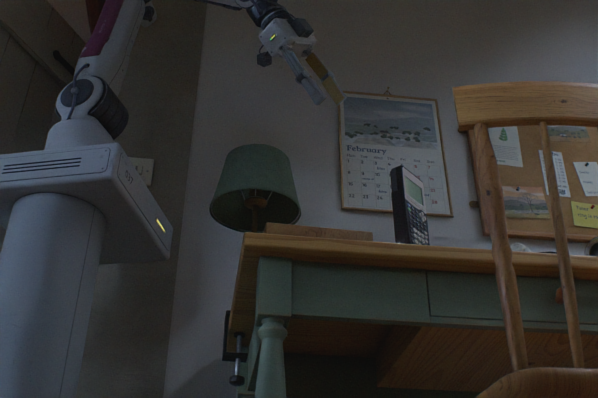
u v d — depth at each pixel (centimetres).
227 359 151.7
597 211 200.8
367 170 203.4
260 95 217.3
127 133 204.5
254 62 225.1
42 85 242.1
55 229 124.9
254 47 228.8
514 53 237.5
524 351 98.4
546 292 126.4
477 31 242.1
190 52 224.9
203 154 202.7
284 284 122.4
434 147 210.3
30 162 130.5
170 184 195.7
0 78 223.3
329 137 210.1
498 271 103.9
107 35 156.6
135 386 162.6
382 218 195.2
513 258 125.4
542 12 251.1
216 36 230.3
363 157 206.0
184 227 188.4
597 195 204.3
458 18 245.1
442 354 137.5
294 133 209.9
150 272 179.8
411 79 226.3
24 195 130.2
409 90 223.5
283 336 118.6
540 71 233.6
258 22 151.8
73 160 128.5
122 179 128.1
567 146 214.4
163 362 166.5
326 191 198.9
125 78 216.5
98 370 164.1
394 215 133.7
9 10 231.3
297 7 241.3
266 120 211.8
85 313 122.7
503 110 114.4
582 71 235.4
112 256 147.9
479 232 195.0
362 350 160.0
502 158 209.5
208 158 202.0
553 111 113.3
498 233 105.9
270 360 115.1
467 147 212.2
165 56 223.0
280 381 113.2
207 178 198.1
